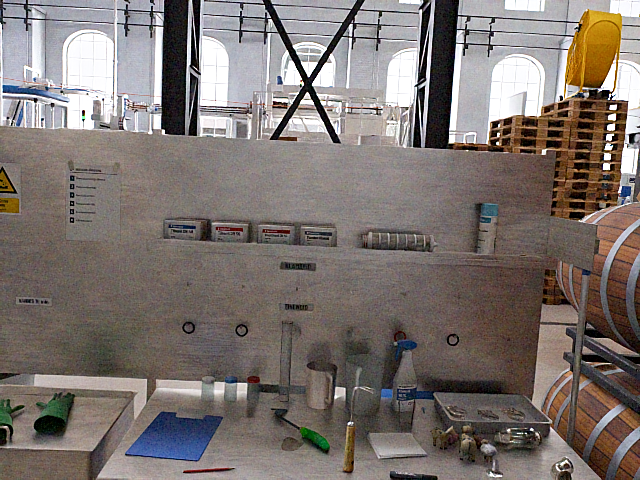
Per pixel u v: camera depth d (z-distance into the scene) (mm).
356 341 2408
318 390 2231
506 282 2392
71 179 2313
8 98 11592
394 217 2354
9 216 2325
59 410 1988
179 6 8498
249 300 2381
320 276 2375
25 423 1984
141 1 21024
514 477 1804
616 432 2530
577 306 2872
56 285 2359
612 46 8484
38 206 2323
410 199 2348
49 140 2296
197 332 2391
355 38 20042
